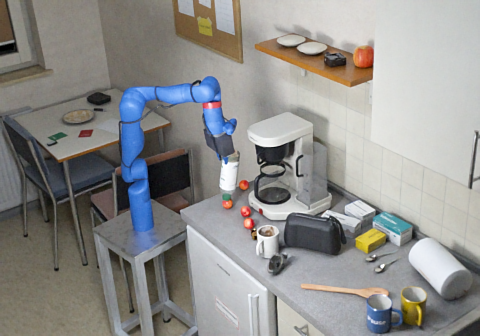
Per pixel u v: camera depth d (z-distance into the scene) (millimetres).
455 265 2251
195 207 2873
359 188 2803
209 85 2472
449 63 1804
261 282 2469
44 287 3918
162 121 4024
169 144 4199
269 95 3137
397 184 2608
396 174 2594
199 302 3006
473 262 2408
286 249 2579
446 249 2484
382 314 2123
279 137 2636
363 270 2445
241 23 3139
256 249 2490
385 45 1972
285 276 2439
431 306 2263
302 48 2600
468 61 1753
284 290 2372
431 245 2353
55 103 4490
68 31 4366
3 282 3981
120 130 2694
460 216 2395
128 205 3479
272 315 2538
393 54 1957
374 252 2534
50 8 4247
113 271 4012
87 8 4385
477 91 1759
